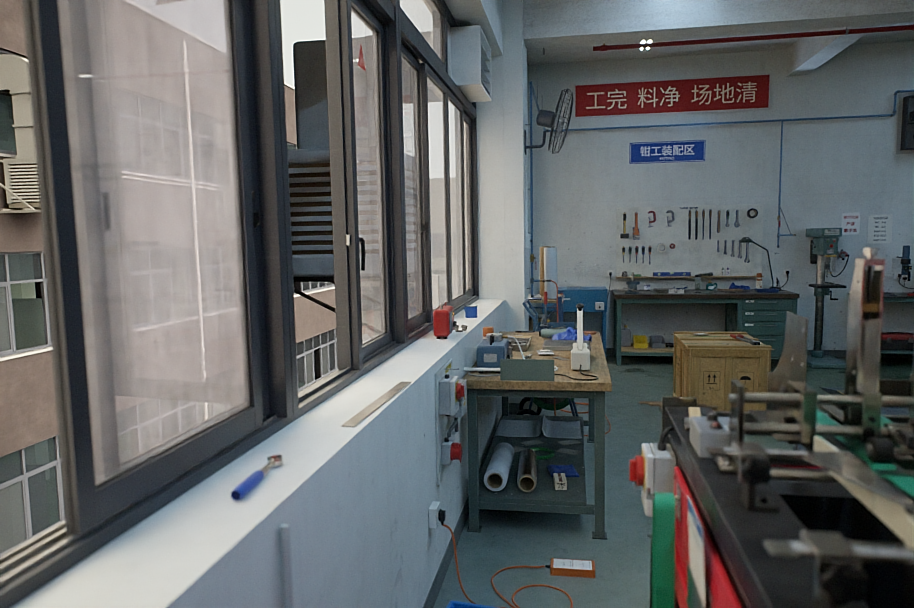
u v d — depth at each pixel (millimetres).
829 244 7726
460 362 3577
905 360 8122
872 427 1288
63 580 1094
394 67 3143
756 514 1128
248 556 1261
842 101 8036
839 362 7775
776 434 1448
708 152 8335
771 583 907
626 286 8663
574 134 8572
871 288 1324
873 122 8007
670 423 1727
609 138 8508
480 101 5353
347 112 2528
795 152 8176
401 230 3219
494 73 5669
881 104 7973
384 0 2958
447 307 3709
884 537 1592
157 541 1227
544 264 6498
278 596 1388
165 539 1235
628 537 3502
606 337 8772
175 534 1255
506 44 5629
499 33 5403
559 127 5738
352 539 1846
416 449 2587
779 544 808
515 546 3421
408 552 2465
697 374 5275
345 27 2496
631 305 8678
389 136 3166
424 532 2725
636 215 8493
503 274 5833
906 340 7817
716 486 1254
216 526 1286
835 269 8240
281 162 1902
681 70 8288
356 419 2009
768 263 8357
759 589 898
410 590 2495
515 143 5701
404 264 3267
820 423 1511
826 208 8186
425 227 3890
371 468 2017
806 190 8201
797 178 8203
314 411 2131
